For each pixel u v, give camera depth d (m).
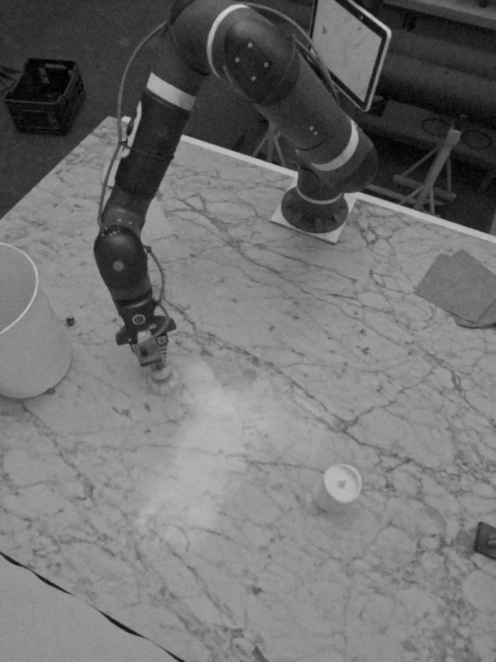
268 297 1.198
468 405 1.051
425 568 0.873
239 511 0.919
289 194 1.375
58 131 2.834
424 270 1.259
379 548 0.890
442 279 1.237
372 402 1.050
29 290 0.997
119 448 0.981
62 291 1.193
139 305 0.832
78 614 0.713
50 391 1.037
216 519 0.910
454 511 0.929
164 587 0.847
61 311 1.161
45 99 3.023
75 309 1.165
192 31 0.684
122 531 0.895
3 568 0.755
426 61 1.894
